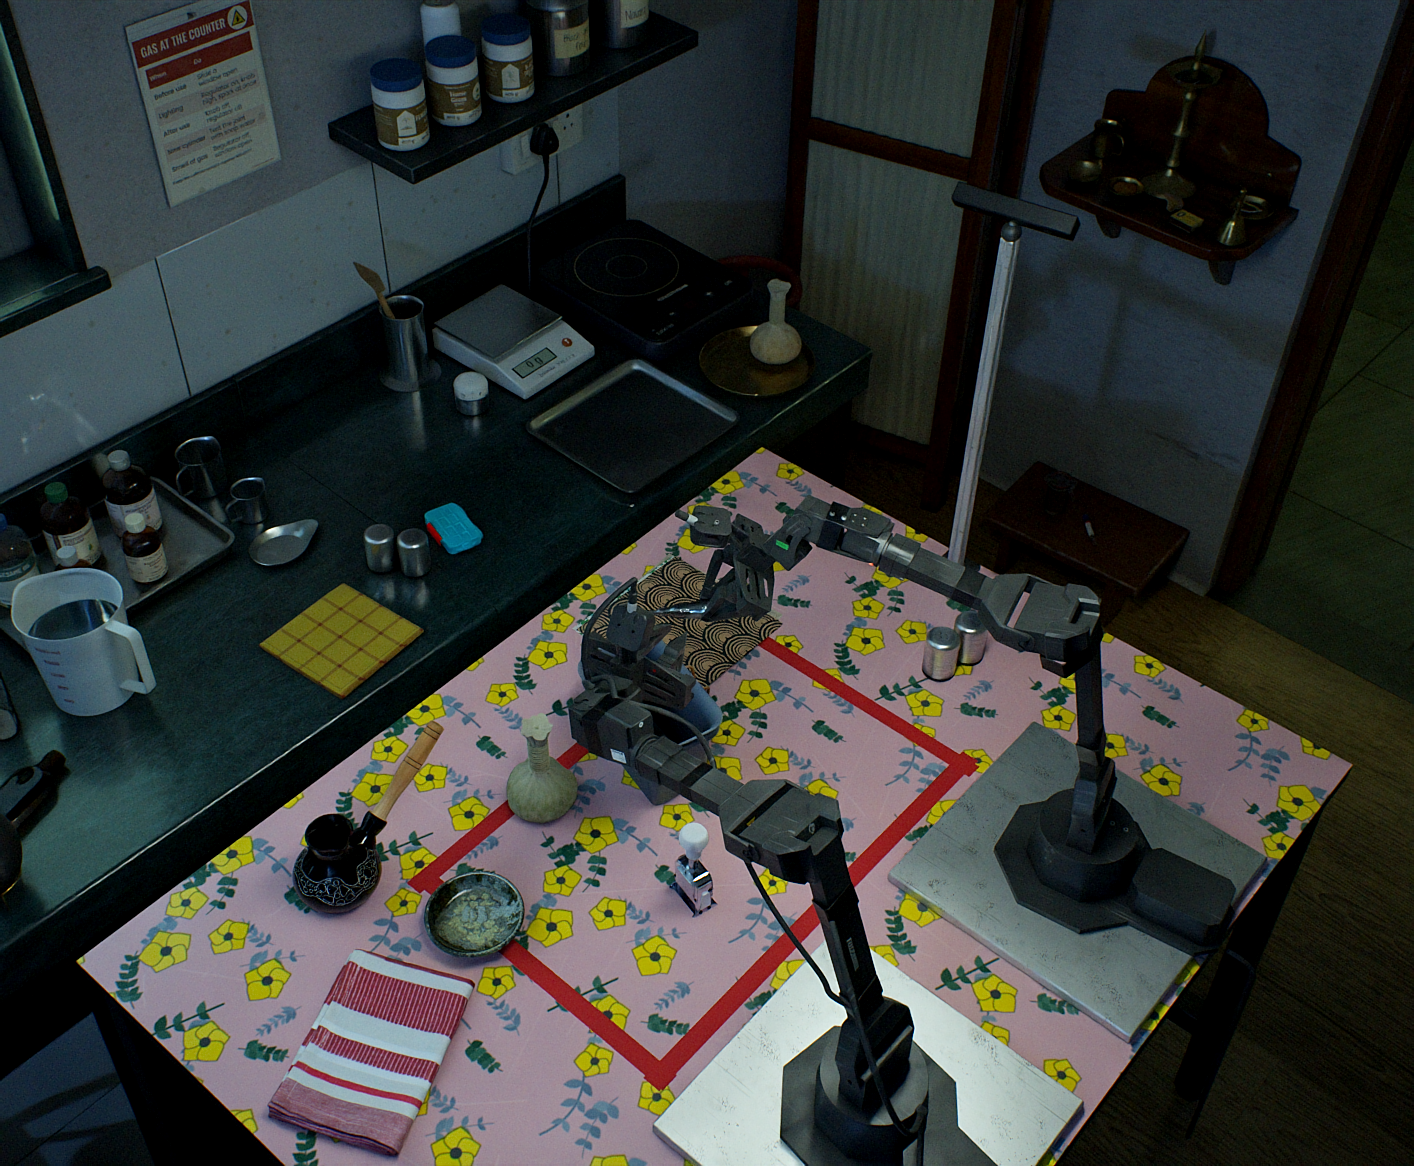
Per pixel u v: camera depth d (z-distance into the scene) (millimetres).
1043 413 3931
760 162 3823
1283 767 2349
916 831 2255
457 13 2800
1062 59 3412
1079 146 3392
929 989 2076
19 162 2520
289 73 2716
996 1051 1997
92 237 2586
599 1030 2028
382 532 2681
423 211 3084
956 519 2556
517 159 3152
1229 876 2190
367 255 3030
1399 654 3736
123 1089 2563
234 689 2525
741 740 2371
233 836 2435
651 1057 2002
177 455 2826
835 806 1725
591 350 3145
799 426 3126
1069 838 2109
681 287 3237
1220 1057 2215
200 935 2124
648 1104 1958
